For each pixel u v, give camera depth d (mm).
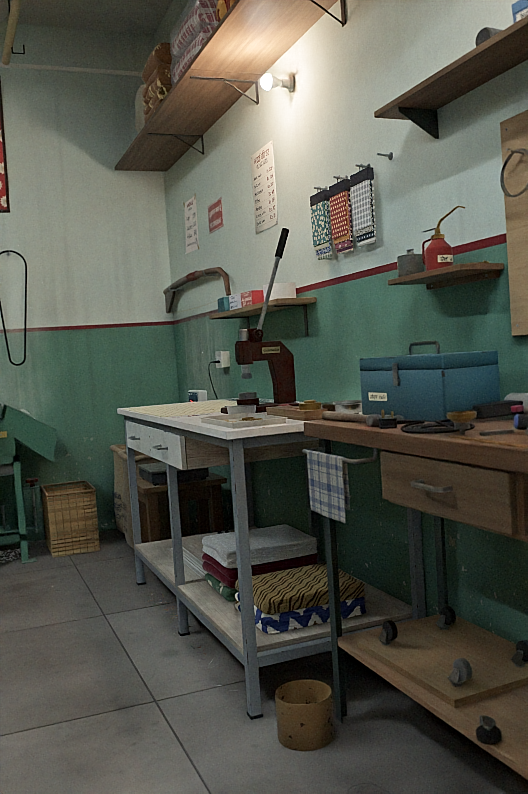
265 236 3384
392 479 1693
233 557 2598
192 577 2953
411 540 2366
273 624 2285
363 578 2782
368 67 2453
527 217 1810
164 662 2626
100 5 4390
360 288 2627
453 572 2246
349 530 2856
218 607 2573
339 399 2845
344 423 1975
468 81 1909
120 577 3728
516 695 1692
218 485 3872
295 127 3002
